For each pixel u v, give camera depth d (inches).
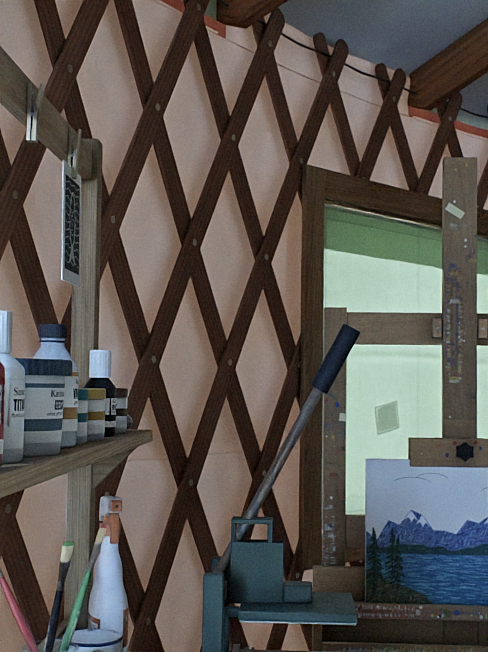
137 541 85.26
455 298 89.21
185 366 92.07
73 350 69.50
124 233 84.56
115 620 63.74
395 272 119.37
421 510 87.55
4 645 70.56
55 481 76.04
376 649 84.02
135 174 83.36
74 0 79.21
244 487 99.44
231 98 99.35
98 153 70.34
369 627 87.92
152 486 87.27
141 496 85.89
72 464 45.46
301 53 109.52
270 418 103.61
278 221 102.74
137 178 83.60
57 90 74.37
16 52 72.73
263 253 100.44
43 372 43.35
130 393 82.58
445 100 123.71
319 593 66.87
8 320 40.25
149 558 86.71
